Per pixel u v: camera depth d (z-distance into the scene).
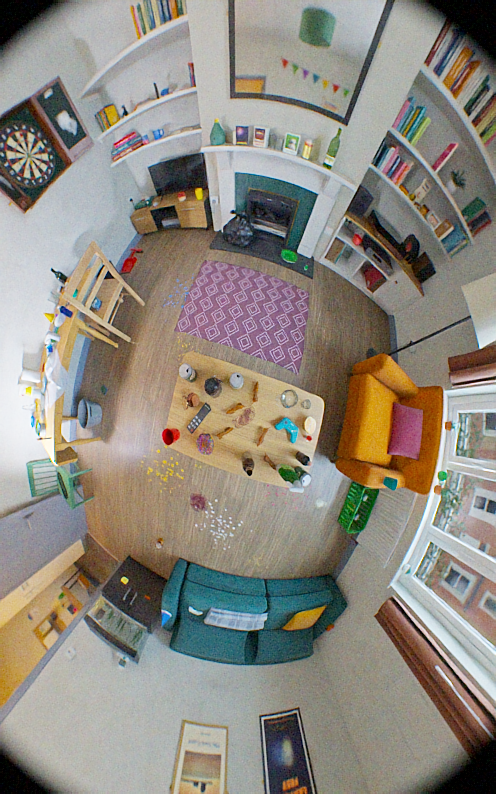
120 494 1.245
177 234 1.413
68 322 0.585
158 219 1.140
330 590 0.941
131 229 1.158
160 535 1.234
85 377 1.301
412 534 0.485
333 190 0.493
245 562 1.236
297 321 1.353
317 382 1.337
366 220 0.670
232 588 1.003
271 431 0.872
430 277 0.493
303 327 1.349
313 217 0.867
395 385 0.851
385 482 0.675
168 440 0.801
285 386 0.885
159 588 0.971
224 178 0.684
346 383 1.342
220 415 0.872
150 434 1.290
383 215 0.514
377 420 0.883
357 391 1.053
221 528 1.257
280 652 0.454
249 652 0.508
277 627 0.752
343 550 1.244
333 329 1.368
